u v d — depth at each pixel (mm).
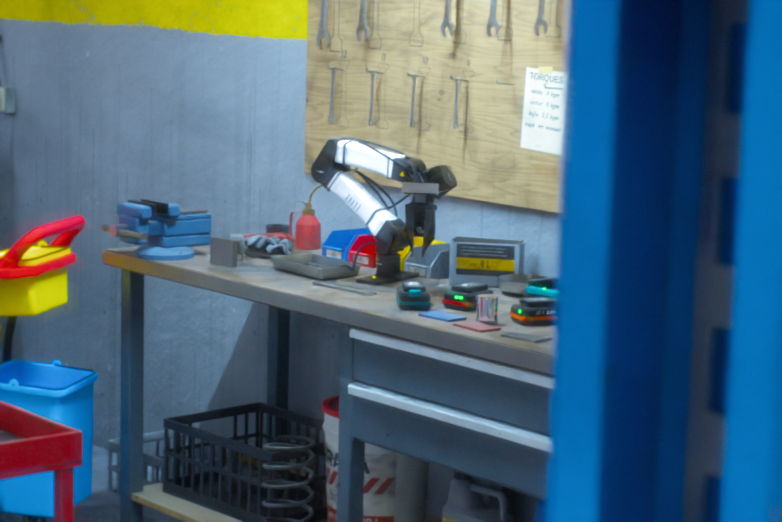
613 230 1247
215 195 6036
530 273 4972
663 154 1282
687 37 1276
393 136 5316
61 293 5438
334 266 5060
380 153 4742
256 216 5877
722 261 1275
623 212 1253
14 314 5282
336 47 5477
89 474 5531
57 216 6794
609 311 1255
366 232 5400
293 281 4887
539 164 4884
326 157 4886
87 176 6617
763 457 1124
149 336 6395
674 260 1300
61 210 6769
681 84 1283
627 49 1234
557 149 4830
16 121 6964
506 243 4954
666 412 1317
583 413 1208
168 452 5423
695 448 1257
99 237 6588
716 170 1225
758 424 1124
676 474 1316
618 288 1260
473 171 5076
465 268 4881
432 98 5178
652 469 1320
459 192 5125
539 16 4773
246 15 5834
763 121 1102
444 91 5139
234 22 5884
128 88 6373
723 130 1219
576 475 1217
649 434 1312
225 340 6057
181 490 5390
